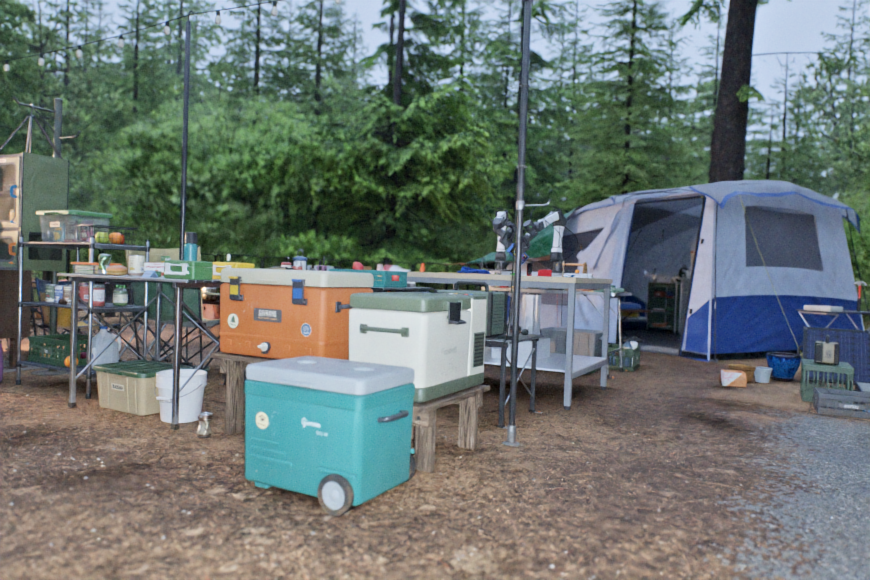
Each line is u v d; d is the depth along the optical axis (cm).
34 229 422.5
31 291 525.4
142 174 1424.6
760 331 718.6
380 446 220.1
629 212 804.1
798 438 341.3
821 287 785.8
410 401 236.4
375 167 1562.9
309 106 2553.5
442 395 266.8
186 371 346.0
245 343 300.5
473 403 295.7
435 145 1386.8
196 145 1522.3
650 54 1449.5
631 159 1494.1
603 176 1547.4
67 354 413.6
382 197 1545.2
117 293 401.5
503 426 340.7
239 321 302.7
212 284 329.1
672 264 1062.0
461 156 1434.2
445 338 267.9
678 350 754.5
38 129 2628.0
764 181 745.6
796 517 224.0
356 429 209.4
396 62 1590.6
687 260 1035.1
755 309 719.8
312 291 281.7
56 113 452.2
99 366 352.0
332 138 1453.2
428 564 177.3
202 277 315.9
